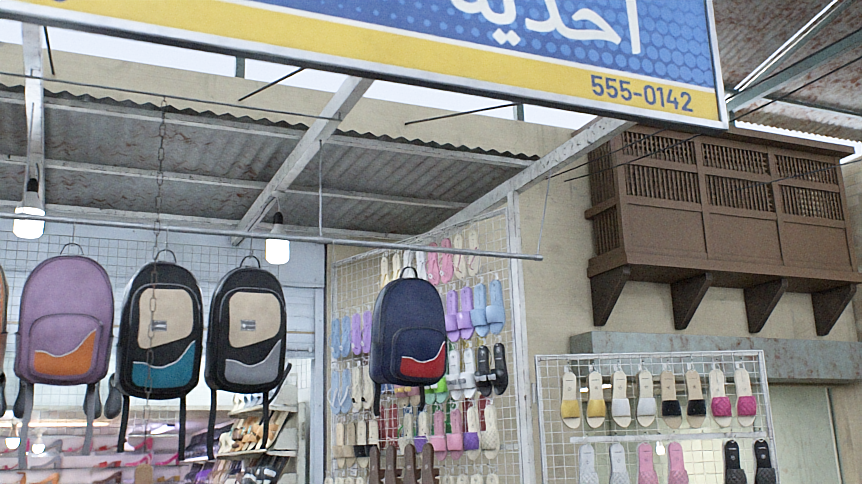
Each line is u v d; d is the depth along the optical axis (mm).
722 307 6314
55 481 8053
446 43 2513
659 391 8478
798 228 6274
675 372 5650
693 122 2825
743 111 7172
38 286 2759
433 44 2493
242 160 3945
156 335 2809
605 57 2755
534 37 2656
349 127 5427
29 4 2031
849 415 6560
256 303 2995
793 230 6248
